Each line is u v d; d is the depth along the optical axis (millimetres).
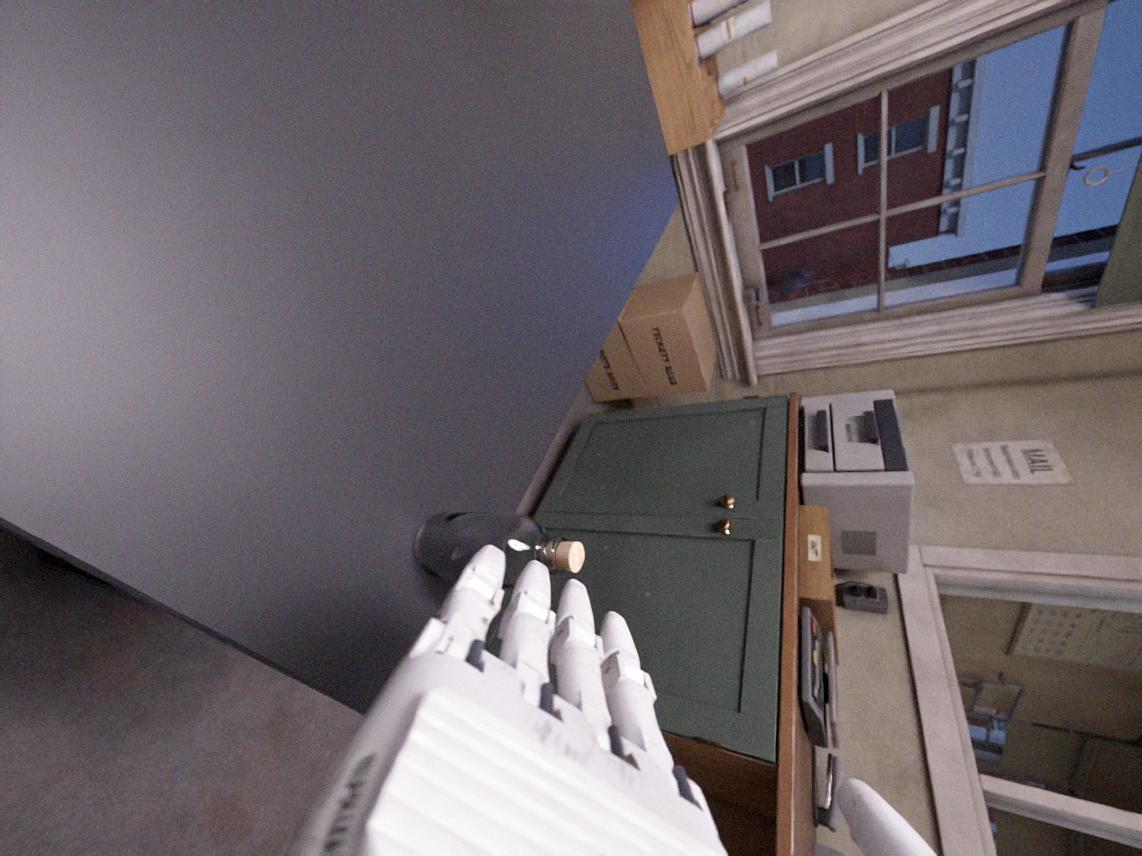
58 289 142
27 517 134
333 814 53
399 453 249
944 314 1625
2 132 134
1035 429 1510
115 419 151
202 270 175
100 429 148
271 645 188
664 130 1150
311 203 214
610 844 62
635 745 113
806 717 841
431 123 286
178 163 170
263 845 795
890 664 1172
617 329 1718
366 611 226
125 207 157
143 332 159
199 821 720
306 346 208
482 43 336
